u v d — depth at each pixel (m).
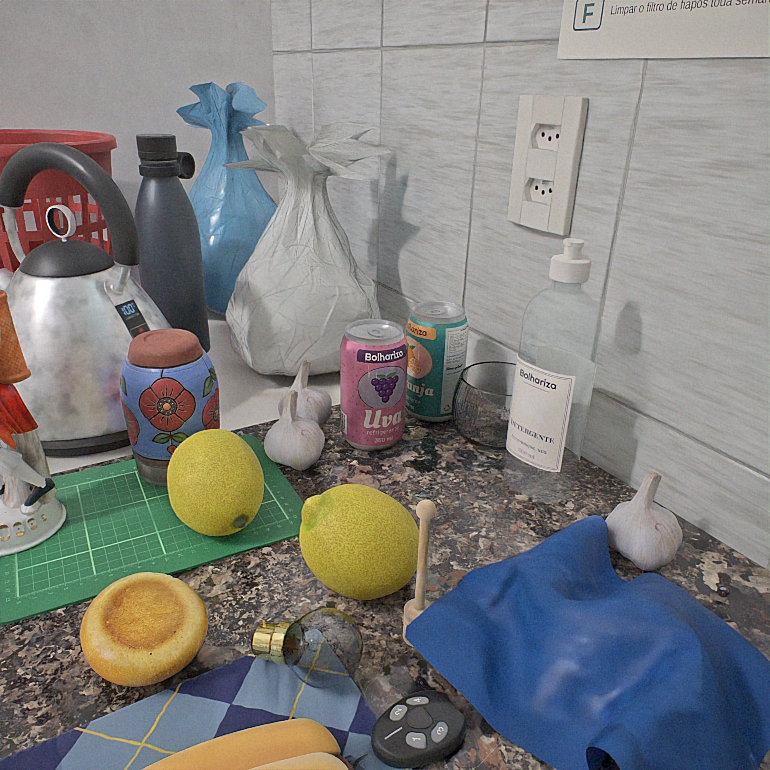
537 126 0.616
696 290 0.517
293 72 1.035
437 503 0.574
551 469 0.559
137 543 0.510
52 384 0.607
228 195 0.935
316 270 0.758
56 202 0.955
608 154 0.561
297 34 0.997
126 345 0.638
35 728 0.367
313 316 0.755
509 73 0.640
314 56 0.966
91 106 0.978
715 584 0.491
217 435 0.516
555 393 0.531
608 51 0.539
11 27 0.893
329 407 0.673
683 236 0.517
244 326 0.766
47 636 0.426
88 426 0.618
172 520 0.537
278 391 0.792
